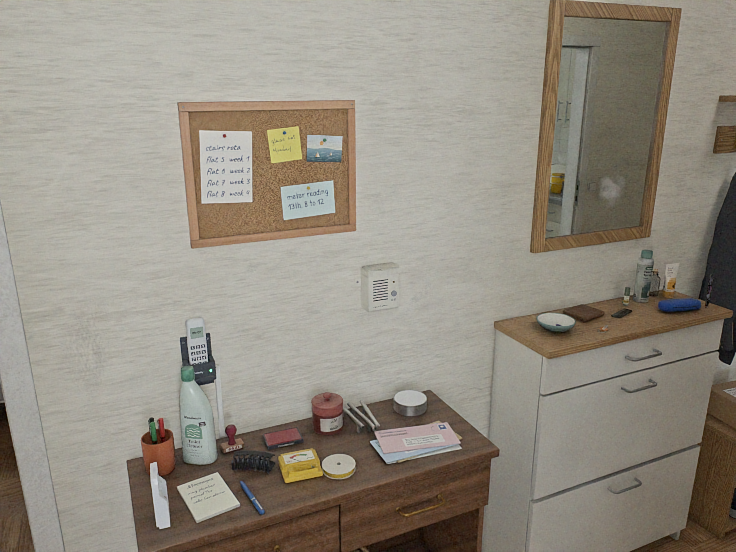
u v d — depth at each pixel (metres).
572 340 1.873
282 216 1.624
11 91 1.303
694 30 2.077
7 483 2.802
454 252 1.906
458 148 1.809
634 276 2.284
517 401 1.982
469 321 2.006
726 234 2.325
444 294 1.933
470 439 1.708
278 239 1.648
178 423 1.670
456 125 1.785
